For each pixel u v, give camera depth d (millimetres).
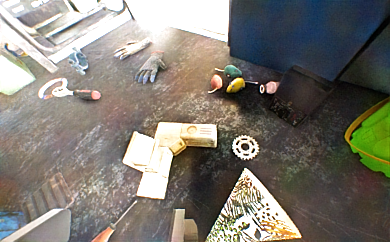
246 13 440
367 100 401
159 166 323
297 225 287
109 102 574
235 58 590
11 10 637
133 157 261
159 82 588
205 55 634
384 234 261
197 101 501
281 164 351
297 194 314
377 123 280
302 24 372
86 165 439
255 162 363
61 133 527
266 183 334
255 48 503
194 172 375
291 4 358
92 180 409
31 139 536
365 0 282
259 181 339
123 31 907
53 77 749
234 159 375
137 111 523
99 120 530
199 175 369
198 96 513
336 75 404
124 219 343
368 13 291
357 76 375
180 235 62
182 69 609
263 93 473
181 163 393
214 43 672
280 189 324
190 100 509
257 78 512
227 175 358
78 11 877
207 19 1975
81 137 501
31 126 574
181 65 624
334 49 366
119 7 1012
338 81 428
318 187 314
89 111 565
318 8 332
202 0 2334
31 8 674
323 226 280
